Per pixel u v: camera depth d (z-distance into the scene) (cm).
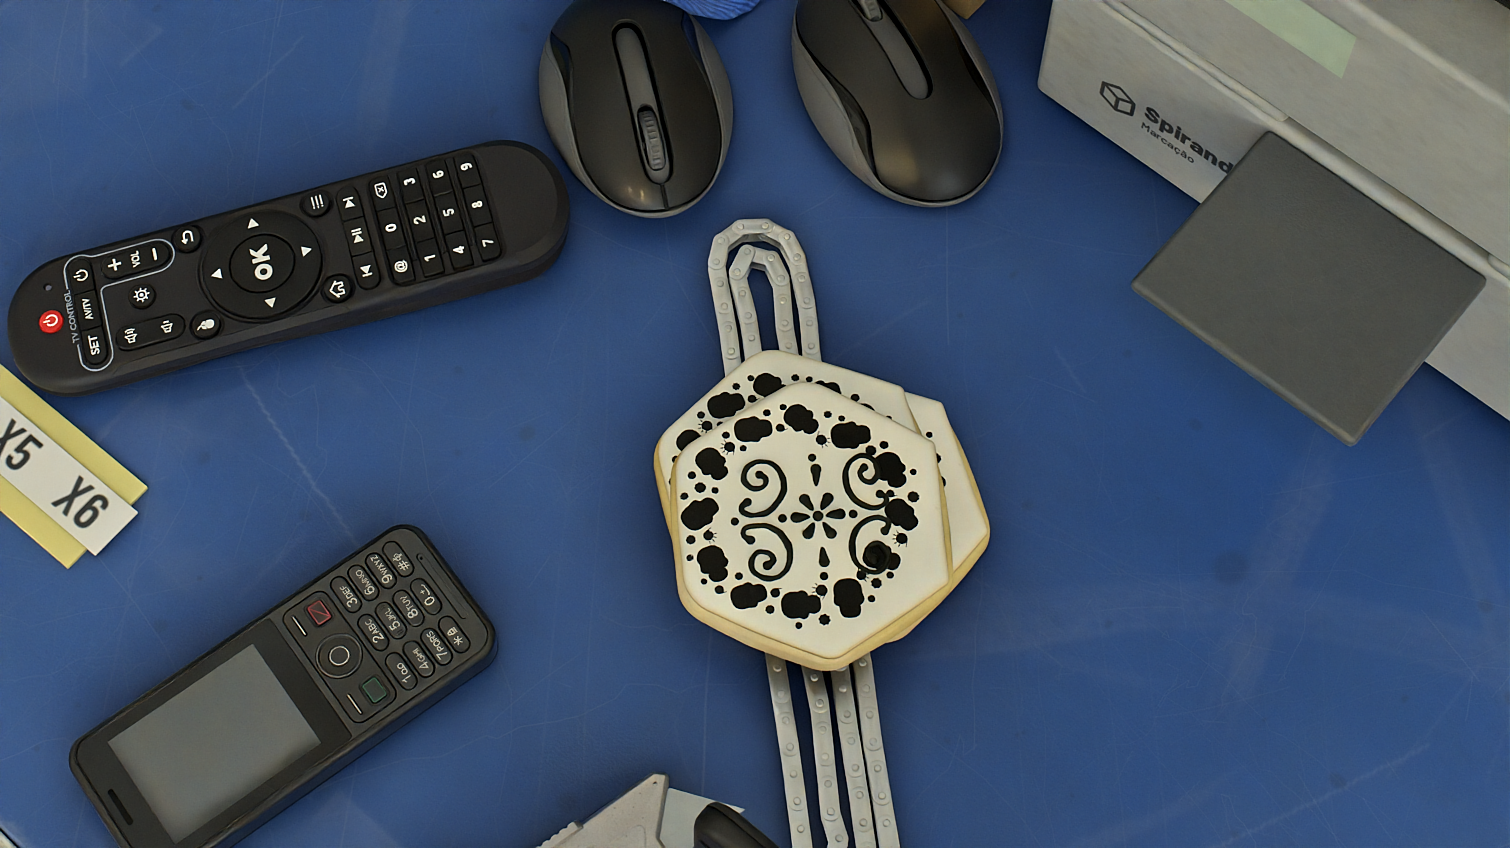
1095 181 93.1
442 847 81.5
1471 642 84.3
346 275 89.6
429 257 89.8
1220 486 87.1
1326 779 82.1
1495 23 78.4
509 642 84.8
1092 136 94.0
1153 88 89.0
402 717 82.6
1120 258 91.5
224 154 94.2
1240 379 89.1
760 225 91.7
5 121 95.0
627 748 83.0
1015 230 92.1
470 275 89.5
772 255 91.1
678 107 91.6
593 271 91.6
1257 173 84.9
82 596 85.8
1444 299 82.5
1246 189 84.6
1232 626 84.7
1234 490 87.1
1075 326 90.2
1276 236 83.7
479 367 89.8
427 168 91.5
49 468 87.8
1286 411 88.5
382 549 85.1
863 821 81.0
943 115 91.6
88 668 84.6
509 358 89.9
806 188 93.1
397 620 83.8
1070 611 85.0
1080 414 88.5
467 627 83.7
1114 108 91.4
